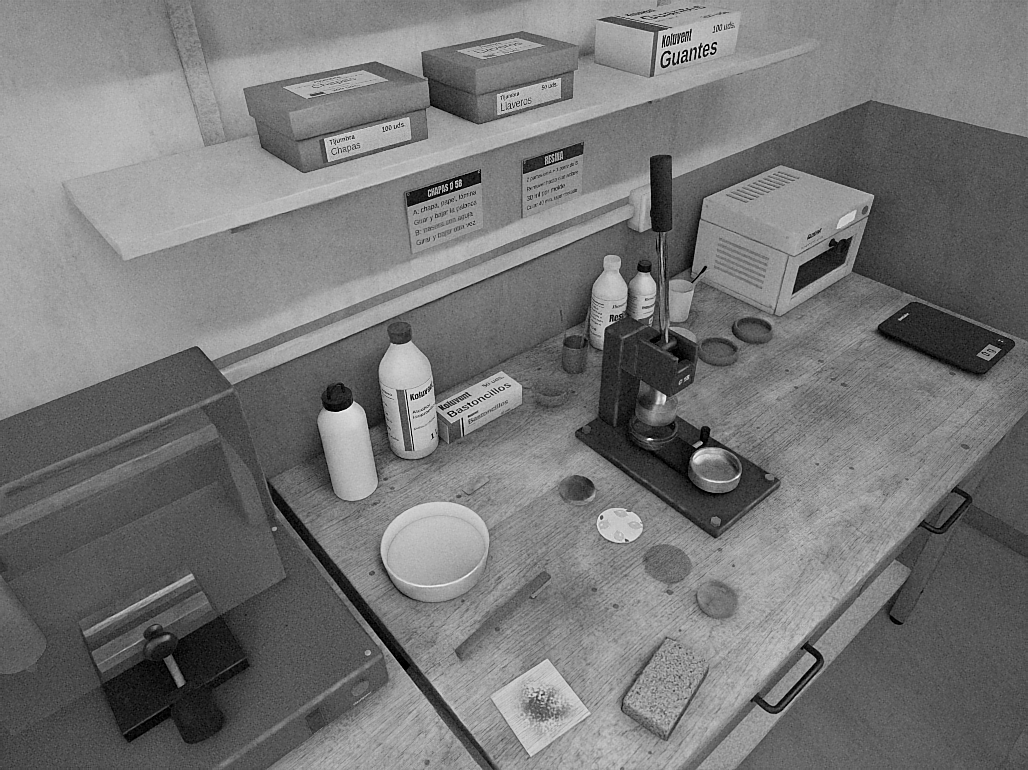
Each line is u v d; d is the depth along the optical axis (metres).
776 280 1.540
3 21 0.719
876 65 1.915
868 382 1.396
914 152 1.952
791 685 1.669
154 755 0.774
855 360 1.453
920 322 1.527
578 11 1.183
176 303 0.971
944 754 1.719
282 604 0.922
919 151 1.941
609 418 1.269
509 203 1.283
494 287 1.359
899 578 1.901
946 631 1.978
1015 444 2.065
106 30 0.778
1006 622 1.999
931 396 1.360
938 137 1.891
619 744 0.853
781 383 1.396
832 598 1.010
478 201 1.228
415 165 0.854
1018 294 1.898
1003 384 1.387
